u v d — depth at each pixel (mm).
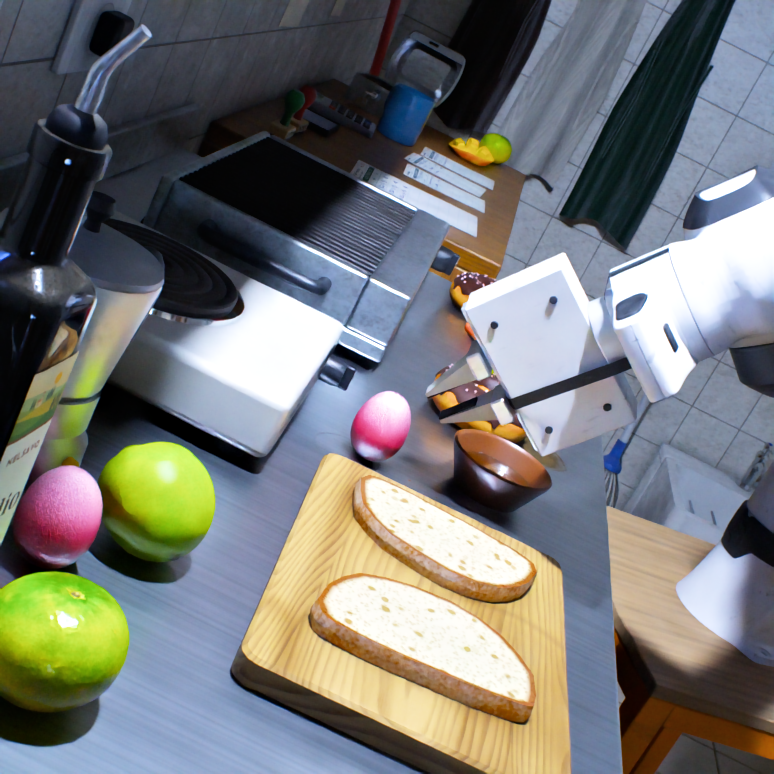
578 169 3335
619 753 777
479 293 938
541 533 1029
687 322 867
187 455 722
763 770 2783
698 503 3436
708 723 1335
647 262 889
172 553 710
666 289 869
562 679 785
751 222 859
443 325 1438
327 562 783
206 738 615
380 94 2410
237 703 651
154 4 1262
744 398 3467
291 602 723
